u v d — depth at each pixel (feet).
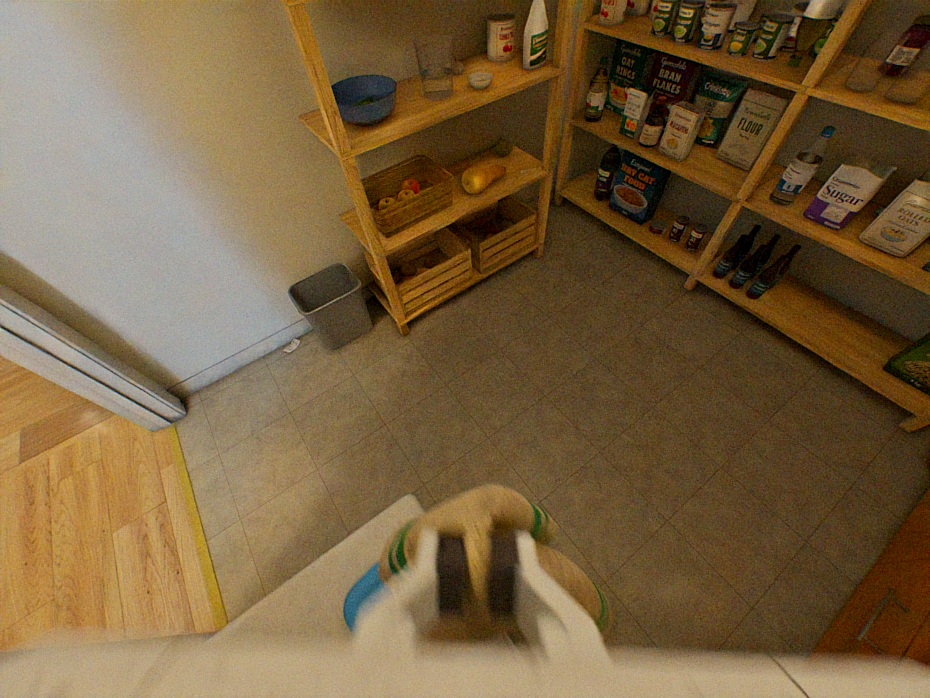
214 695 0.221
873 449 4.475
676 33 4.494
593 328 5.753
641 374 5.246
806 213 4.422
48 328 3.686
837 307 5.297
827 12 3.553
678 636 3.595
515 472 4.577
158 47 3.141
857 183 3.937
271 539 4.310
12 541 4.472
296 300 5.371
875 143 4.297
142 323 4.499
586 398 5.086
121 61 3.071
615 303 6.011
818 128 4.623
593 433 4.799
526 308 6.065
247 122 3.831
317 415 5.187
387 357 5.677
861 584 3.449
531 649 3.606
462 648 0.639
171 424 5.224
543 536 0.958
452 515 0.500
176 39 3.172
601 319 5.843
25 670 0.232
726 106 4.991
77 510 4.636
